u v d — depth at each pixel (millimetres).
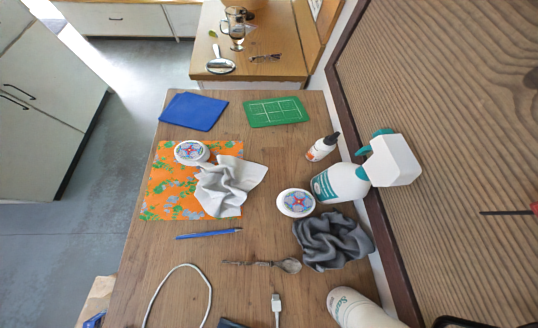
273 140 496
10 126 963
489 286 170
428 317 229
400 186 269
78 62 1355
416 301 246
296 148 487
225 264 359
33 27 1073
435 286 220
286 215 406
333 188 324
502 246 161
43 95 1121
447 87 204
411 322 244
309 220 382
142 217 393
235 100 559
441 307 213
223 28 805
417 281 244
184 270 353
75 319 978
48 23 2215
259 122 520
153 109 1655
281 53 705
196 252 368
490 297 170
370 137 334
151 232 382
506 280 159
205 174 407
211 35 772
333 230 385
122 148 1462
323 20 546
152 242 374
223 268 356
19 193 998
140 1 1695
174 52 2038
